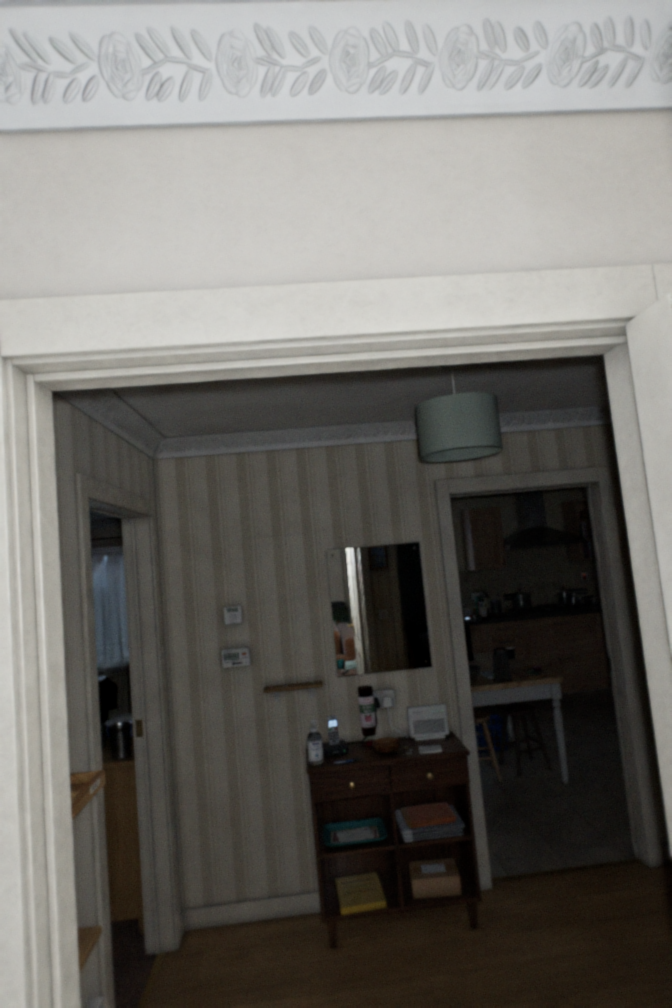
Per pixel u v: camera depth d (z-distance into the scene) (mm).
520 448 3156
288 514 3038
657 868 2961
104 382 835
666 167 823
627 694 3051
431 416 2035
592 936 2504
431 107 799
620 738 3144
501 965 2381
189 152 778
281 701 2945
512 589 6990
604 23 768
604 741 4836
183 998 2358
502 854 3228
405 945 2555
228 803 2881
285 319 749
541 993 2215
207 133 782
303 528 3036
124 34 722
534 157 811
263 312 748
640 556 867
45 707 734
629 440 870
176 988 2418
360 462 3090
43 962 690
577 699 6148
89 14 700
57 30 711
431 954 2483
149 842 2695
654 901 2701
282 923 2789
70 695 1757
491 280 773
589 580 7063
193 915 2808
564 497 7151
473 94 800
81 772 1618
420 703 2990
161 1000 2358
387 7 726
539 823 3541
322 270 774
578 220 806
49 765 728
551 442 3171
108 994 1818
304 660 2972
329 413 2764
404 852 2882
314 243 777
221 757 2900
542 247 799
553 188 808
